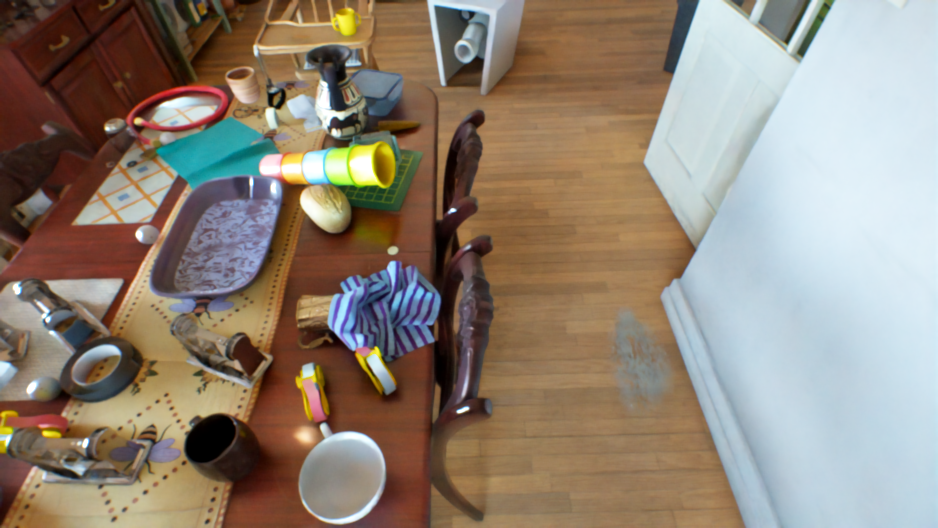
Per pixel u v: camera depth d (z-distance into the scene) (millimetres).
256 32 3582
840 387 996
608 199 2226
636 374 1631
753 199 1273
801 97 1082
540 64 3110
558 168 2388
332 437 678
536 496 1385
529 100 2822
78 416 784
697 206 1944
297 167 1080
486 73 2765
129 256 1025
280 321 900
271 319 901
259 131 1327
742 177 1319
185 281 960
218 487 703
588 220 2135
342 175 1037
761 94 1522
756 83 1536
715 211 1841
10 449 654
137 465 722
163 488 706
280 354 852
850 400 971
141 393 809
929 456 808
